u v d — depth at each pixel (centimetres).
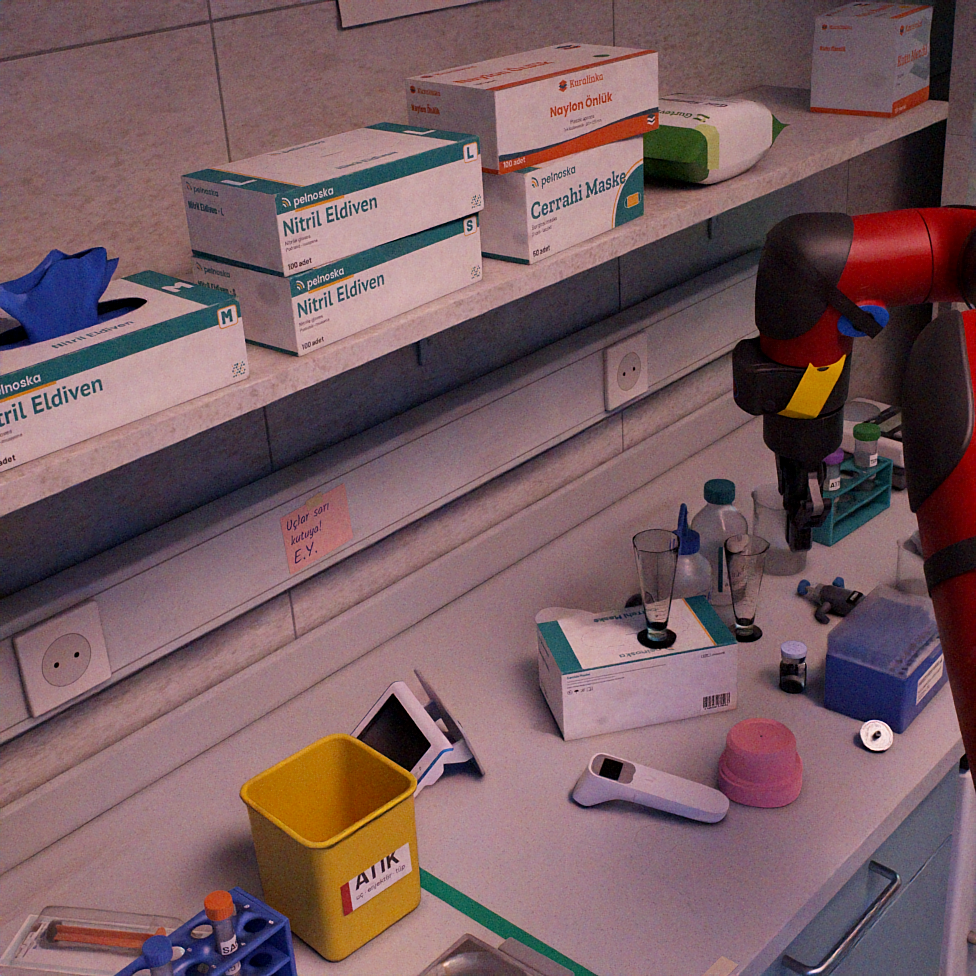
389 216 114.8
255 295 111.7
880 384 251.8
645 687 145.7
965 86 212.8
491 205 129.3
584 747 145.2
